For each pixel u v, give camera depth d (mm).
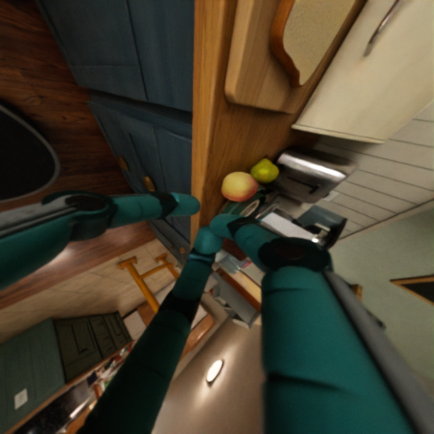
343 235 661
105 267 1621
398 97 228
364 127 267
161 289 4520
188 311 64
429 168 395
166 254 2492
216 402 1802
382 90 223
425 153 386
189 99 195
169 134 276
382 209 513
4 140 418
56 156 517
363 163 481
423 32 177
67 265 1225
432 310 589
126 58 239
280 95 188
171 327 57
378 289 698
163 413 2524
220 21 107
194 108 170
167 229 899
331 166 312
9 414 1146
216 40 115
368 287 729
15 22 408
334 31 152
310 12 119
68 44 383
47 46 463
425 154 387
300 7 111
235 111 179
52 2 318
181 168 318
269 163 303
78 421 2749
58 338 1544
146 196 68
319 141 530
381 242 580
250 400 1471
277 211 571
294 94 206
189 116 238
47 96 533
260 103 175
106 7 216
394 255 574
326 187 332
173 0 140
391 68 204
